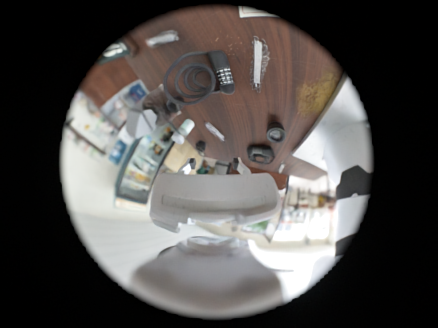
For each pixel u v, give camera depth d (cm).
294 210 148.6
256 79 6.9
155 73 7.5
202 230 252.1
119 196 45.2
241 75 7.8
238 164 14.5
